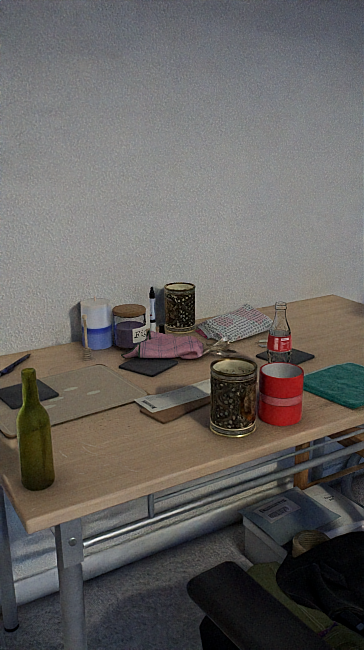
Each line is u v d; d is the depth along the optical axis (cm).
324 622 97.8
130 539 183.7
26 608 167.7
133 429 109.3
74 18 136.4
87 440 105.6
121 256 157.8
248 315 161.6
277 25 163.1
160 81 150.6
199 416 114.0
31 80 135.3
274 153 173.5
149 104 150.7
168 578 178.2
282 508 177.3
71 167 145.0
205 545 192.2
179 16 148.6
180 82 153.3
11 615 158.0
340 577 110.4
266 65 164.6
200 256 170.1
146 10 144.2
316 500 189.1
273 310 179.6
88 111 143.5
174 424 111.0
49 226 146.1
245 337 155.7
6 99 133.7
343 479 218.2
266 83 166.1
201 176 163.5
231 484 199.5
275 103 169.2
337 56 175.7
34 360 142.5
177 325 162.1
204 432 108.0
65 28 136.0
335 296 193.8
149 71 148.5
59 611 166.4
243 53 160.1
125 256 158.4
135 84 147.6
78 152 144.9
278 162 175.0
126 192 153.8
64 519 86.8
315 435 109.1
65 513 86.6
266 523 172.4
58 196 145.3
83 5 136.7
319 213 187.9
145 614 165.1
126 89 146.8
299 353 143.6
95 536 97.6
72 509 87.1
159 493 185.1
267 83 166.2
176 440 105.3
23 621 163.2
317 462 119.3
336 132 182.9
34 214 143.5
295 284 190.6
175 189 160.6
